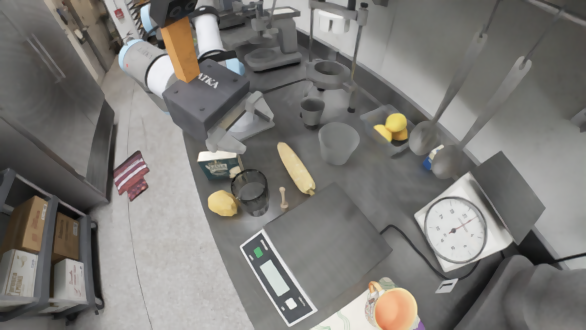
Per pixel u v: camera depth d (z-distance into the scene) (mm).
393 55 626
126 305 1013
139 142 1922
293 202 528
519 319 215
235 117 254
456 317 325
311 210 441
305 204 450
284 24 799
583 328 119
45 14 870
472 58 257
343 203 448
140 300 1051
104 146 1607
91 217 1396
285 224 424
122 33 2296
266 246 418
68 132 1053
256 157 615
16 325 545
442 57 465
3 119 551
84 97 1367
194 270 1215
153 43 2358
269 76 879
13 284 492
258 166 596
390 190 539
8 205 798
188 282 1163
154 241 1318
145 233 1350
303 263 376
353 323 350
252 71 912
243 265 436
